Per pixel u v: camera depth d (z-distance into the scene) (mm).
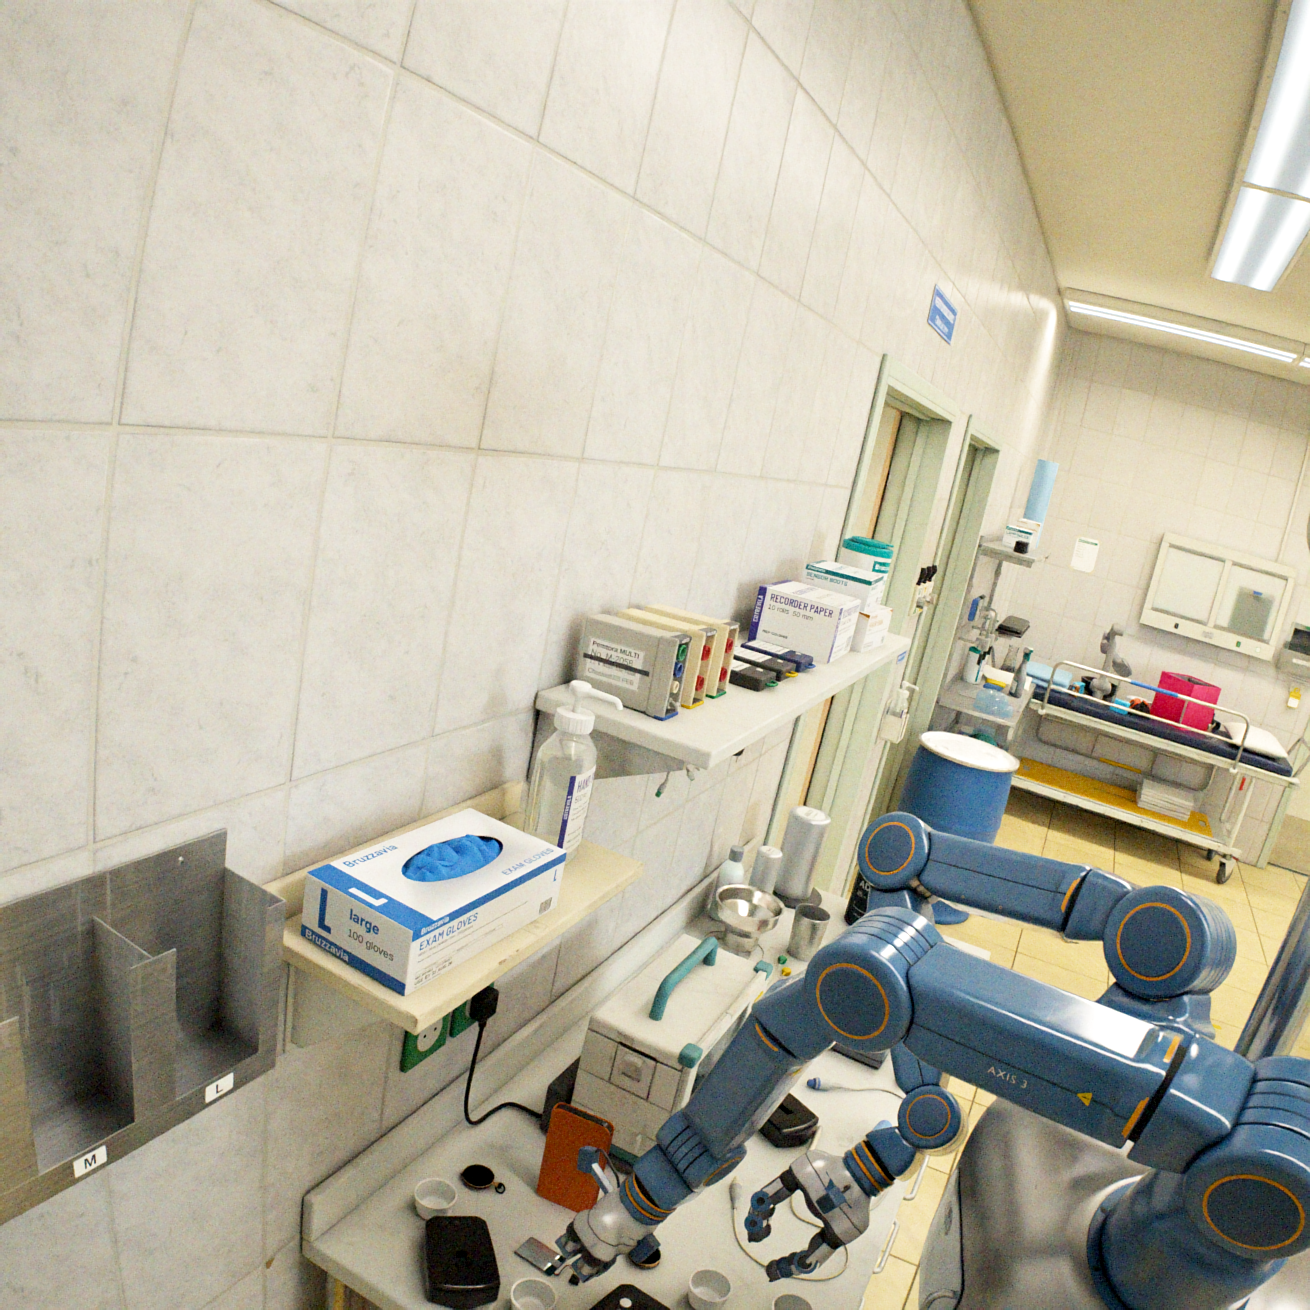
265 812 832
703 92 1129
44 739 610
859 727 3352
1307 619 5593
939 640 4550
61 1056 676
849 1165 994
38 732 605
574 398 1087
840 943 761
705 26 1083
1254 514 5655
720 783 1986
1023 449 5283
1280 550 5604
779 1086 853
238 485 706
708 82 1131
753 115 1264
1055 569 6239
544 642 1188
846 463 2142
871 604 1914
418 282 810
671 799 1752
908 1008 730
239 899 796
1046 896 1007
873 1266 1184
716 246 1285
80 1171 623
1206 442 5722
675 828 1819
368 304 767
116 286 562
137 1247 798
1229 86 2029
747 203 1329
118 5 484
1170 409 5788
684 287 1239
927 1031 726
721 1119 886
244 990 812
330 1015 912
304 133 650
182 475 657
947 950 767
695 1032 1278
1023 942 4277
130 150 535
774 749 2283
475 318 893
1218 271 3481
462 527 977
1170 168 2738
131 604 648
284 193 655
